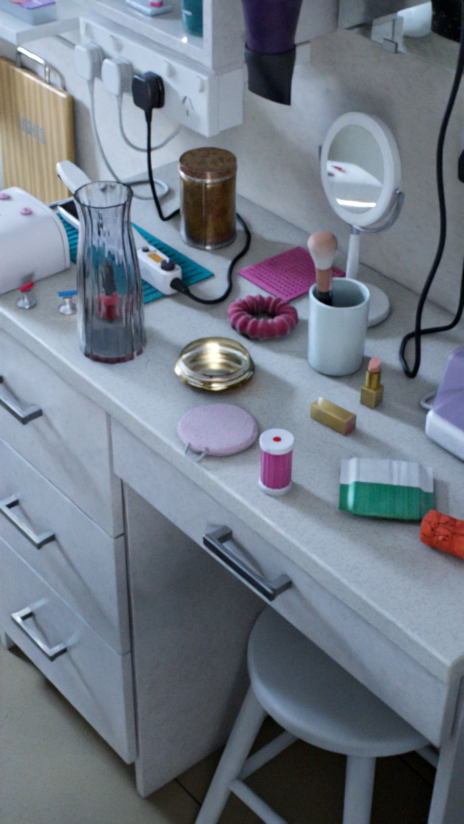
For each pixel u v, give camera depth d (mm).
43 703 2096
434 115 1479
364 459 1327
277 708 1524
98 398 1459
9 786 1965
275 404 1425
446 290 1578
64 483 1659
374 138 1428
